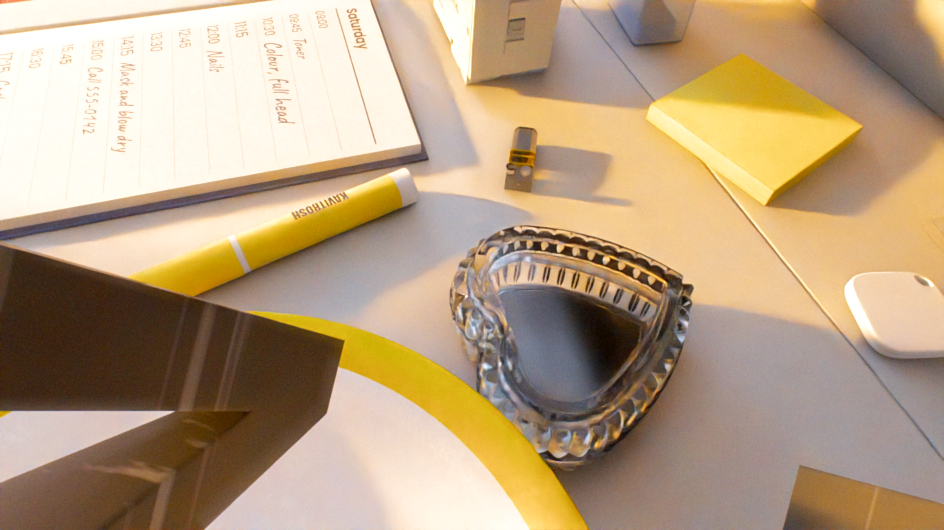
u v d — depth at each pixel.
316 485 0.186
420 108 0.317
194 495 0.057
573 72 0.339
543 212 0.276
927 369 0.234
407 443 0.173
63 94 0.301
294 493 0.188
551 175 0.291
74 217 0.264
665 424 0.218
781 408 0.223
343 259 0.257
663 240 0.269
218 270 0.237
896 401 0.227
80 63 0.316
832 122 0.304
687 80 0.338
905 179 0.296
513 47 0.308
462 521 0.165
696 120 0.302
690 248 0.266
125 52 0.322
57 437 0.172
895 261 0.266
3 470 0.167
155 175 0.272
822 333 0.243
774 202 0.284
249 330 0.059
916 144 0.312
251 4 0.357
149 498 0.051
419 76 0.333
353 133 0.292
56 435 0.172
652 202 0.282
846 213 0.282
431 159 0.295
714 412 0.221
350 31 0.340
